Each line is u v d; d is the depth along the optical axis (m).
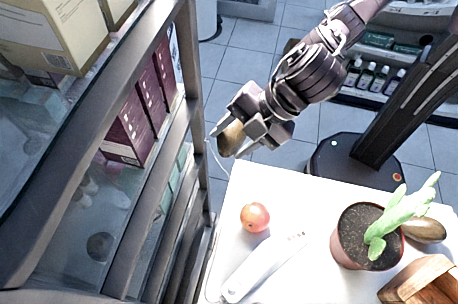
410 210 0.422
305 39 0.429
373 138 1.307
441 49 0.873
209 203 1.139
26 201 0.208
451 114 1.810
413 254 0.635
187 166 0.758
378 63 2.051
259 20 2.544
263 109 0.424
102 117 0.253
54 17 0.213
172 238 0.655
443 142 1.856
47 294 0.217
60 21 0.220
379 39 1.610
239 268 0.599
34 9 0.210
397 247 0.545
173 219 0.679
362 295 0.587
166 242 0.650
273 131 0.447
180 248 0.879
